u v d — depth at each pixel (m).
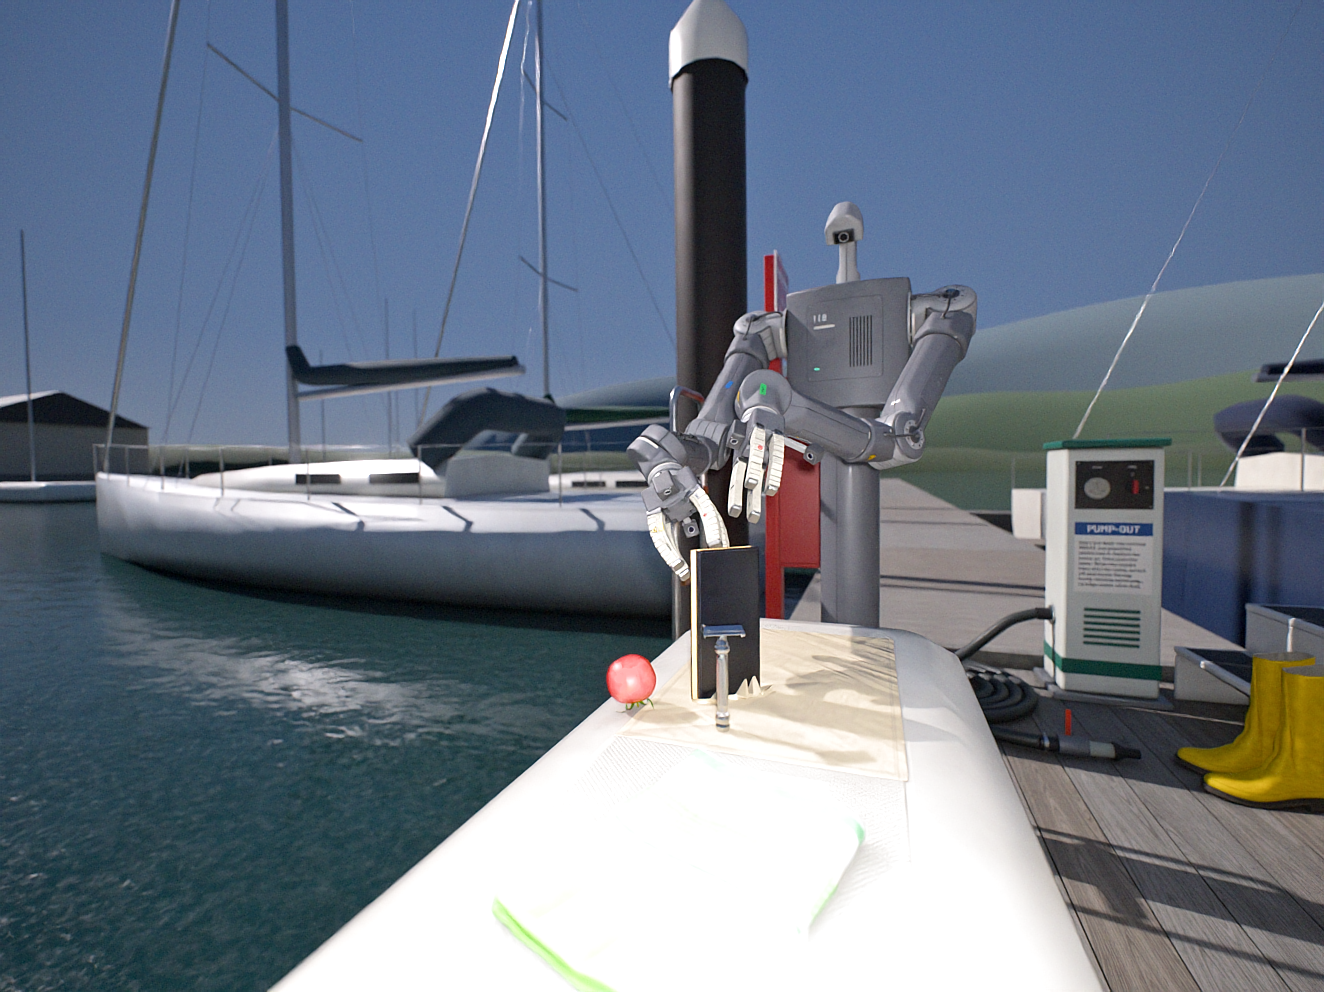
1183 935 1.105
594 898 0.374
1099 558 2.204
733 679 0.742
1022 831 0.531
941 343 1.269
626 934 0.346
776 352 1.580
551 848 0.448
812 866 0.401
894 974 0.331
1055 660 2.337
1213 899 1.195
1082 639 2.234
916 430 1.117
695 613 0.729
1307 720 1.486
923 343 1.294
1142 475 2.144
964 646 2.486
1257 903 1.180
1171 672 2.397
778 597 2.293
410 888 0.416
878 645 0.948
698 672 0.726
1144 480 2.143
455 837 0.486
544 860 0.395
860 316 1.407
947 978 0.330
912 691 0.761
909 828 0.468
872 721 0.663
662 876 0.392
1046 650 2.462
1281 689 1.545
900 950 0.347
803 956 0.344
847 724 0.657
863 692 0.750
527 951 0.351
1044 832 1.430
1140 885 1.241
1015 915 0.392
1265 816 1.473
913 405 1.163
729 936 0.338
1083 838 1.404
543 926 0.346
